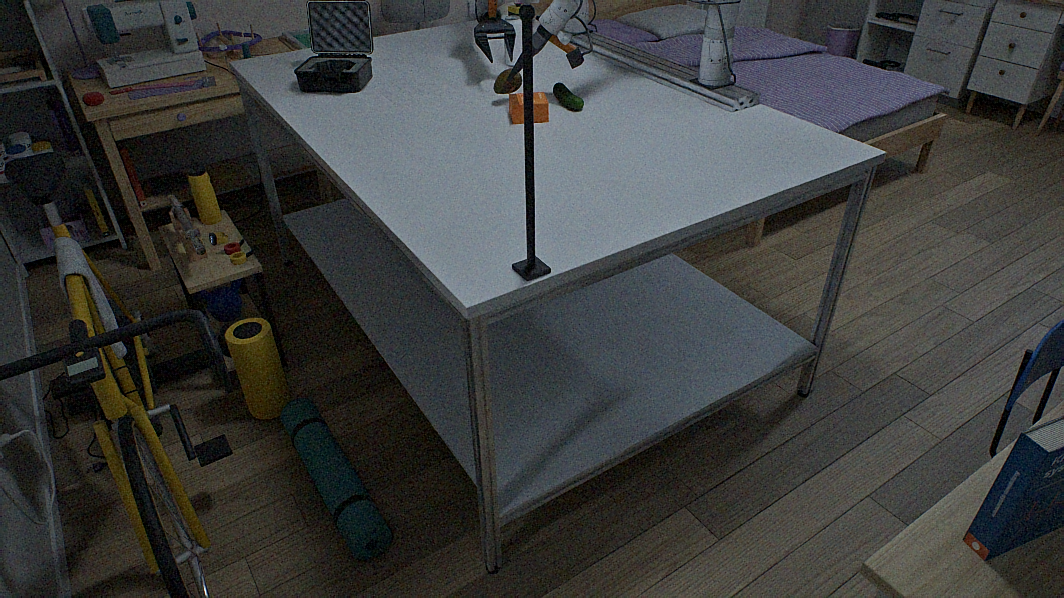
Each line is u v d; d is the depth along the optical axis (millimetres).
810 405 2401
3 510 1625
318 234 2932
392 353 2294
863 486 2117
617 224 1612
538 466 1897
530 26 1171
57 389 1960
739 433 2299
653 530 1999
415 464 2209
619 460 1959
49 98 3120
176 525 1813
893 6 5021
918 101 3467
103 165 3387
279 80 2481
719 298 2523
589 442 1966
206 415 2397
